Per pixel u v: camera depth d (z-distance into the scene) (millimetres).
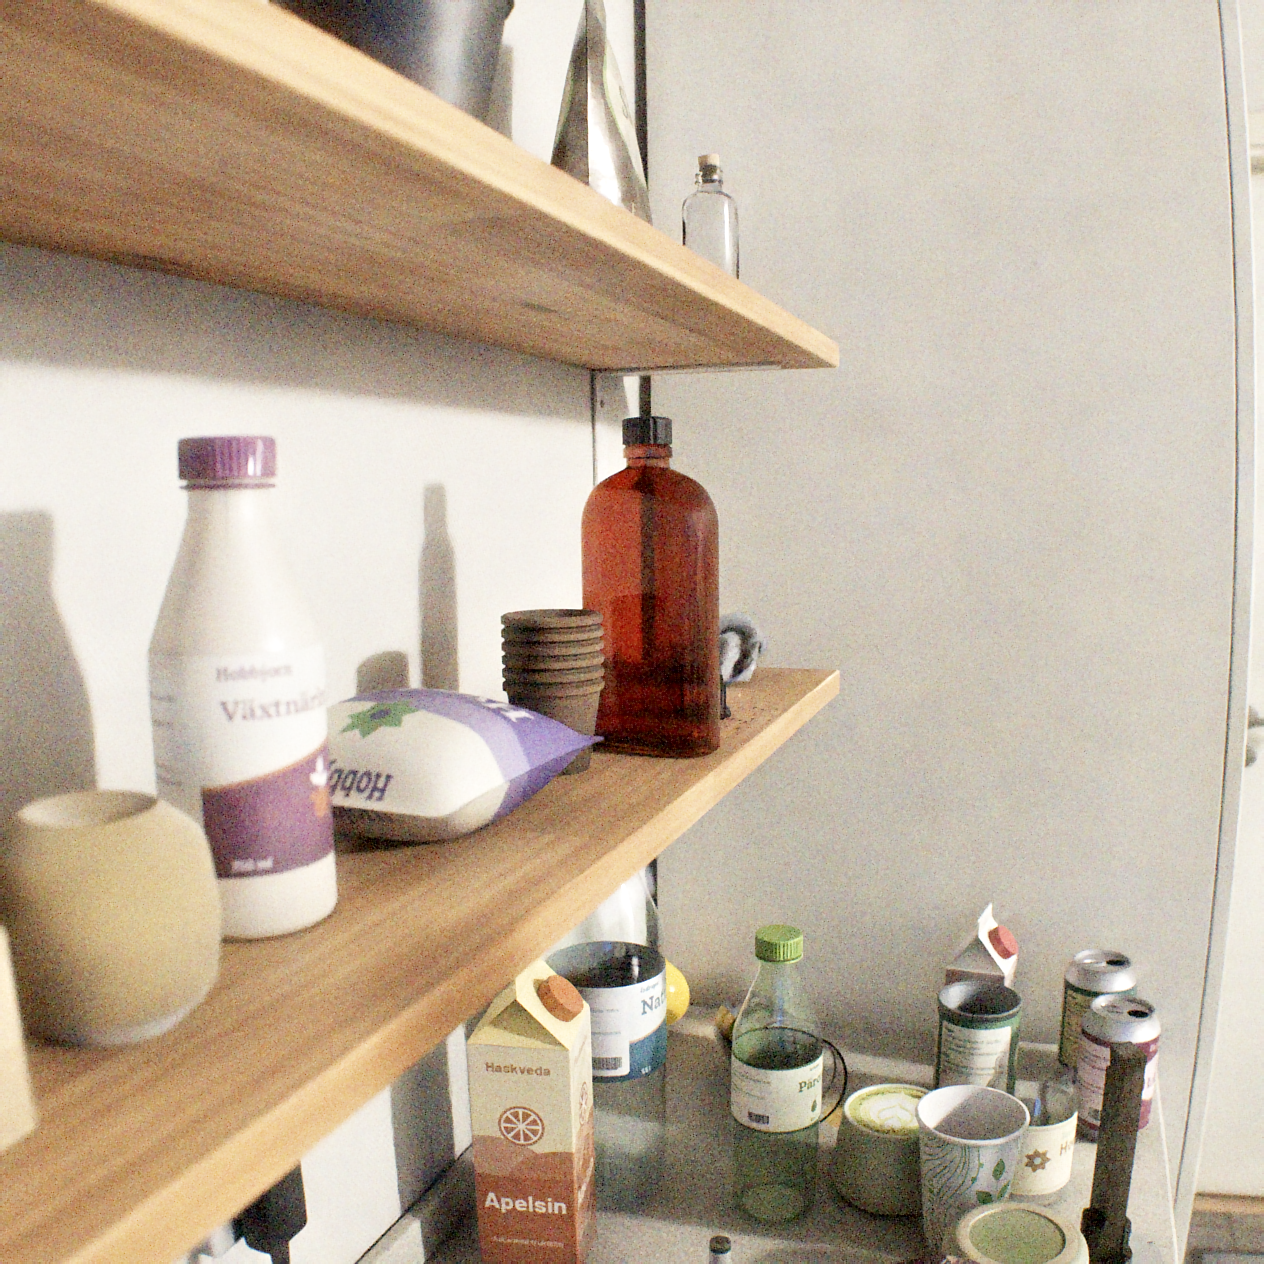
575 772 686
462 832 531
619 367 1028
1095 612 1034
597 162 712
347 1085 331
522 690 671
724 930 1193
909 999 1132
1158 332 988
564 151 721
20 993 311
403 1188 759
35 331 462
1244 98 937
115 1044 327
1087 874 1059
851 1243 773
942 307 1053
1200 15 939
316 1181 663
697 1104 984
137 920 317
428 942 423
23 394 458
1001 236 1026
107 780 512
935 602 1084
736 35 1088
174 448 550
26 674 466
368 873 503
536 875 501
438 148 368
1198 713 1010
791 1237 784
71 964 307
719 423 1138
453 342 810
